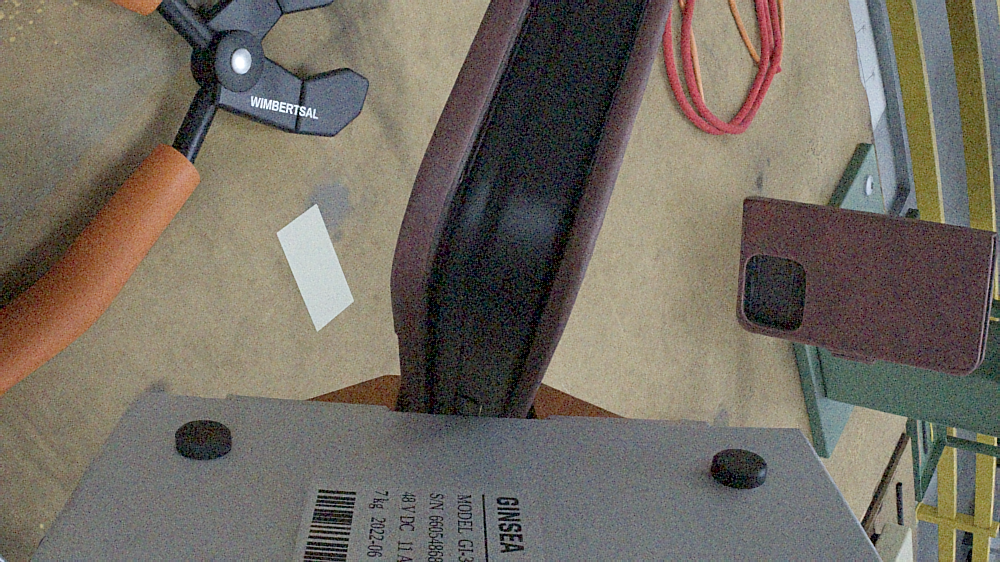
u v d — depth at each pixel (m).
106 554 0.080
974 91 2.808
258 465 0.098
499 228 0.087
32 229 0.257
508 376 0.109
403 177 0.367
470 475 0.100
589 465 0.104
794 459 0.107
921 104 2.974
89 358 0.277
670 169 0.509
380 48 0.348
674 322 0.536
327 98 0.312
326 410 0.111
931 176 3.147
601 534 0.091
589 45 0.092
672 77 0.489
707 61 0.523
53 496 0.272
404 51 0.357
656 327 0.522
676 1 0.491
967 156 2.994
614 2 0.094
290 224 0.329
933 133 3.042
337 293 0.350
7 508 0.259
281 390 0.337
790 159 0.622
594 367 0.483
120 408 0.288
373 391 0.153
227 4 0.285
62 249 0.266
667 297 0.526
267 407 0.111
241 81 0.285
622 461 0.105
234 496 0.092
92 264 0.255
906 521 1.026
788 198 0.628
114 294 0.264
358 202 0.352
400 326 0.099
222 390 0.318
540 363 0.098
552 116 0.089
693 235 0.538
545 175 0.087
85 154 0.267
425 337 0.102
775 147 0.602
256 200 0.317
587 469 0.103
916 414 0.655
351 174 0.347
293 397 0.342
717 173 0.549
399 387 0.157
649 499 0.098
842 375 0.675
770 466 0.106
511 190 0.087
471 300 0.092
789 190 0.627
